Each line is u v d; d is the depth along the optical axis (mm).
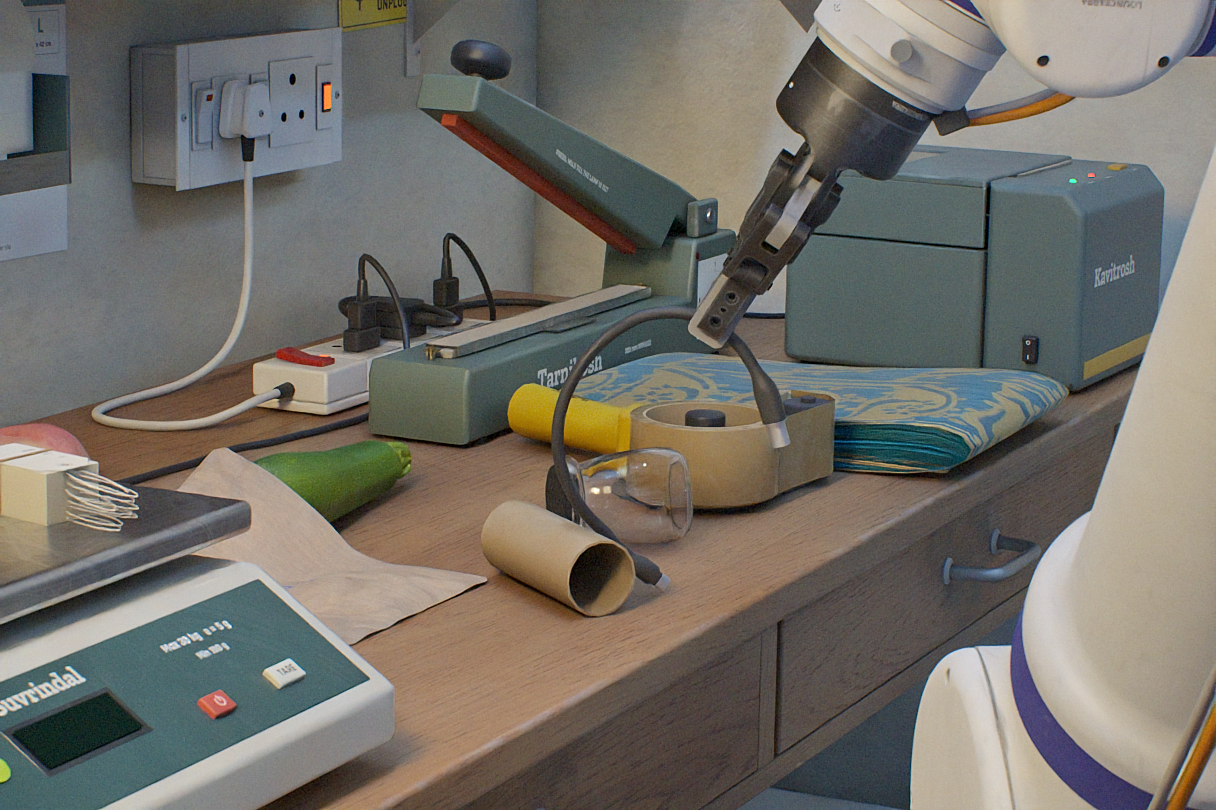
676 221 2326
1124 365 2322
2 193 1855
